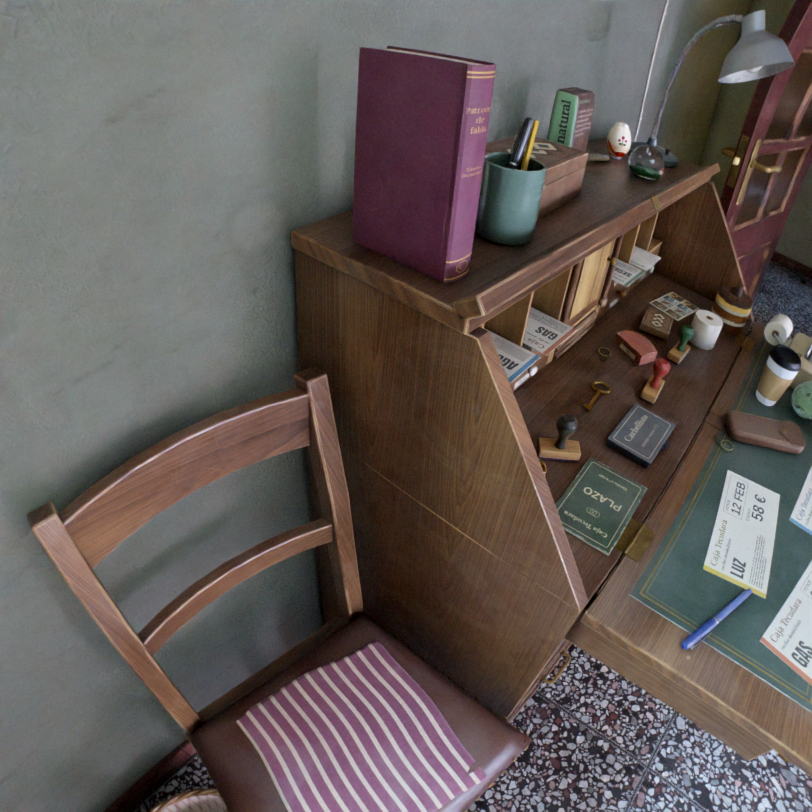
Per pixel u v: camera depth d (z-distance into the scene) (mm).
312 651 825
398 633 968
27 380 452
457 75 419
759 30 777
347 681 785
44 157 373
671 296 1197
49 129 366
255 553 721
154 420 607
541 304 901
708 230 1136
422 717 748
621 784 1053
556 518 577
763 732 488
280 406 648
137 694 807
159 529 692
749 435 824
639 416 847
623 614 598
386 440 693
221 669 990
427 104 454
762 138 1274
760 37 768
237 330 647
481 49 714
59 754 717
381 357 623
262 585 965
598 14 899
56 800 766
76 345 481
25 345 436
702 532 694
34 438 483
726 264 1143
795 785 1064
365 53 466
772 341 1011
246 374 695
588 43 924
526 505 578
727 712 511
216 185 524
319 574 1081
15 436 464
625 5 959
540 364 925
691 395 924
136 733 856
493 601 707
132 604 708
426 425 626
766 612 596
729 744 558
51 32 337
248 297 636
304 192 621
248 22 445
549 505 570
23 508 503
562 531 583
